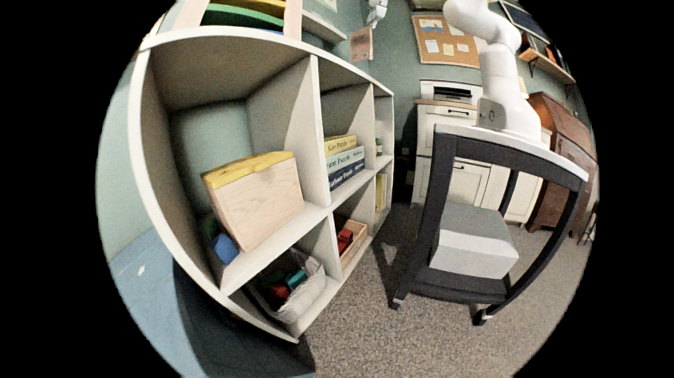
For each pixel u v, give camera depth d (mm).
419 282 312
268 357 115
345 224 734
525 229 486
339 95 500
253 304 266
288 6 159
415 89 995
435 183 197
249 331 173
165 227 66
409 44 801
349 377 164
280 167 253
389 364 196
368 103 461
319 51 202
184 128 210
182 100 145
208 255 176
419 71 897
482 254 232
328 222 352
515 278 273
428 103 650
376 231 740
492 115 175
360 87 447
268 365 86
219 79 167
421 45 748
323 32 496
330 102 532
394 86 1076
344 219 723
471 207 405
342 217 737
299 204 313
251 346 114
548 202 298
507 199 335
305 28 430
